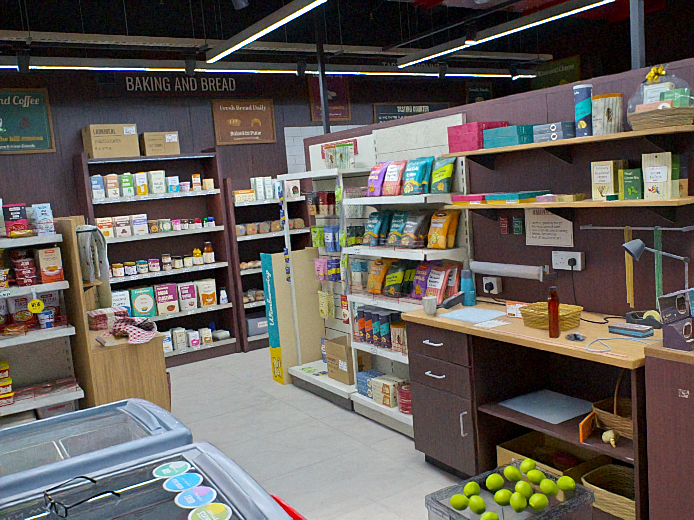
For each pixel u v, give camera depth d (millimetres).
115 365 3602
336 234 4973
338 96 7341
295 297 5293
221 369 5917
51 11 5750
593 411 2801
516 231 3503
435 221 3889
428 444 3523
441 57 6529
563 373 3380
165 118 6336
